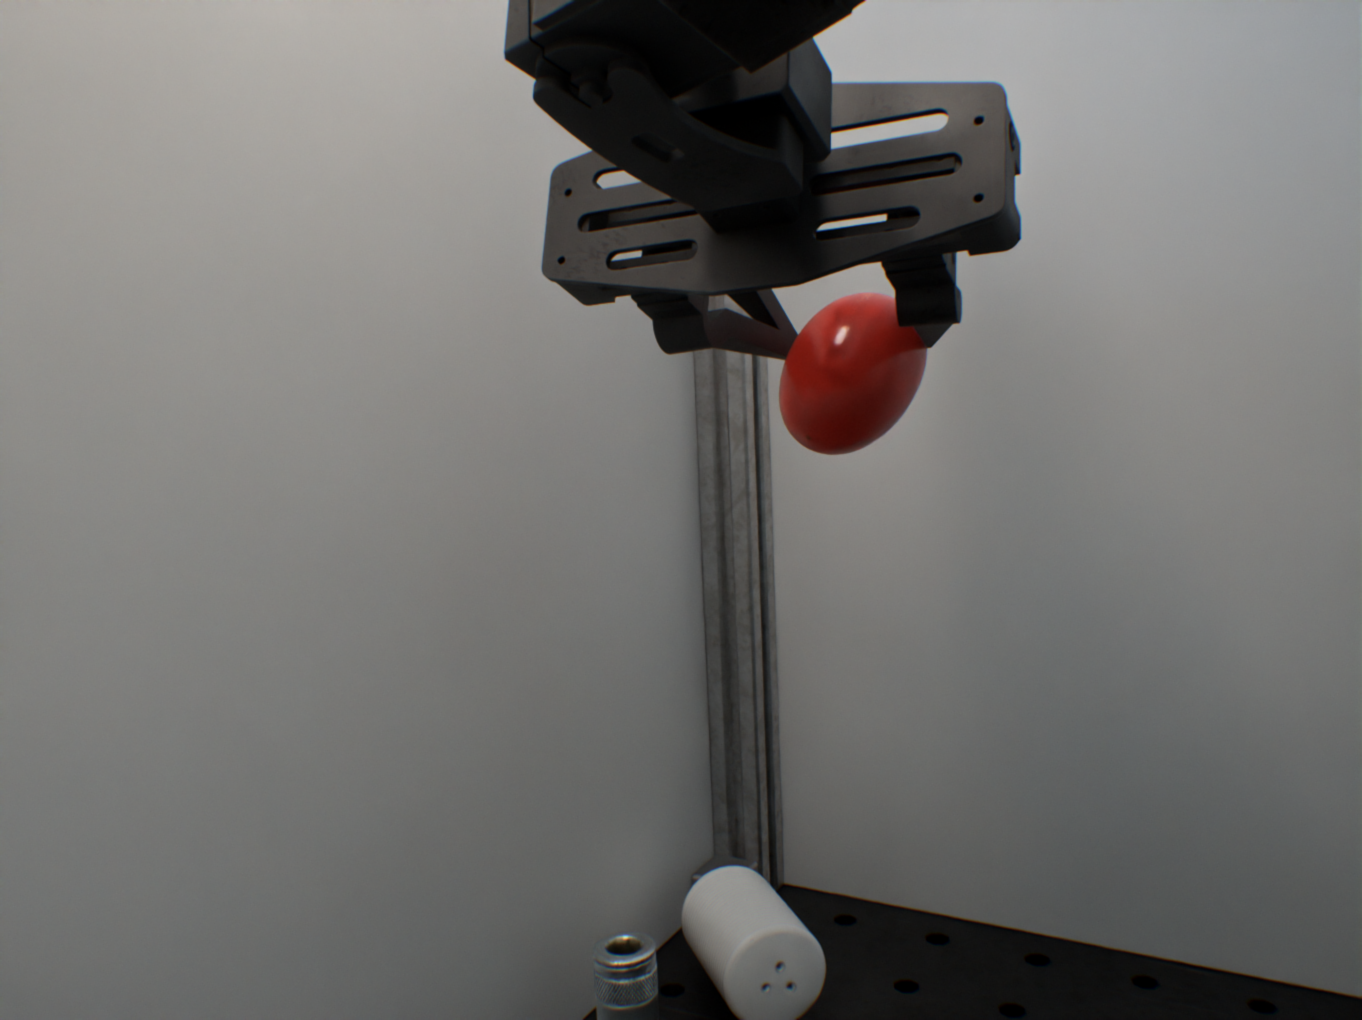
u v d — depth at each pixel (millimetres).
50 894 338
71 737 342
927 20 595
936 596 638
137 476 358
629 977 518
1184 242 556
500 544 511
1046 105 575
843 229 379
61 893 341
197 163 372
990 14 581
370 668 445
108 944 355
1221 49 537
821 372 441
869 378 440
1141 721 598
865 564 654
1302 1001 569
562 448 548
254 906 402
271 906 408
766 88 303
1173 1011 566
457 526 486
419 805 472
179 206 367
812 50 321
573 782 565
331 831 431
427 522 470
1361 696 550
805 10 260
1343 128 520
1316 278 533
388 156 444
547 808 547
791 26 264
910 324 397
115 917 356
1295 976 582
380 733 451
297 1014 420
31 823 333
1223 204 546
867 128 618
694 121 295
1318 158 526
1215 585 572
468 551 492
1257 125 535
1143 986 598
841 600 664
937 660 643
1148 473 579
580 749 569
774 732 687
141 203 356
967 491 621
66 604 339
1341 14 514
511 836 524
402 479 457
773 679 684
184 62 367
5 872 327
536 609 535
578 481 560
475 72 486
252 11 388
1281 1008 564
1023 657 621
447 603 482
